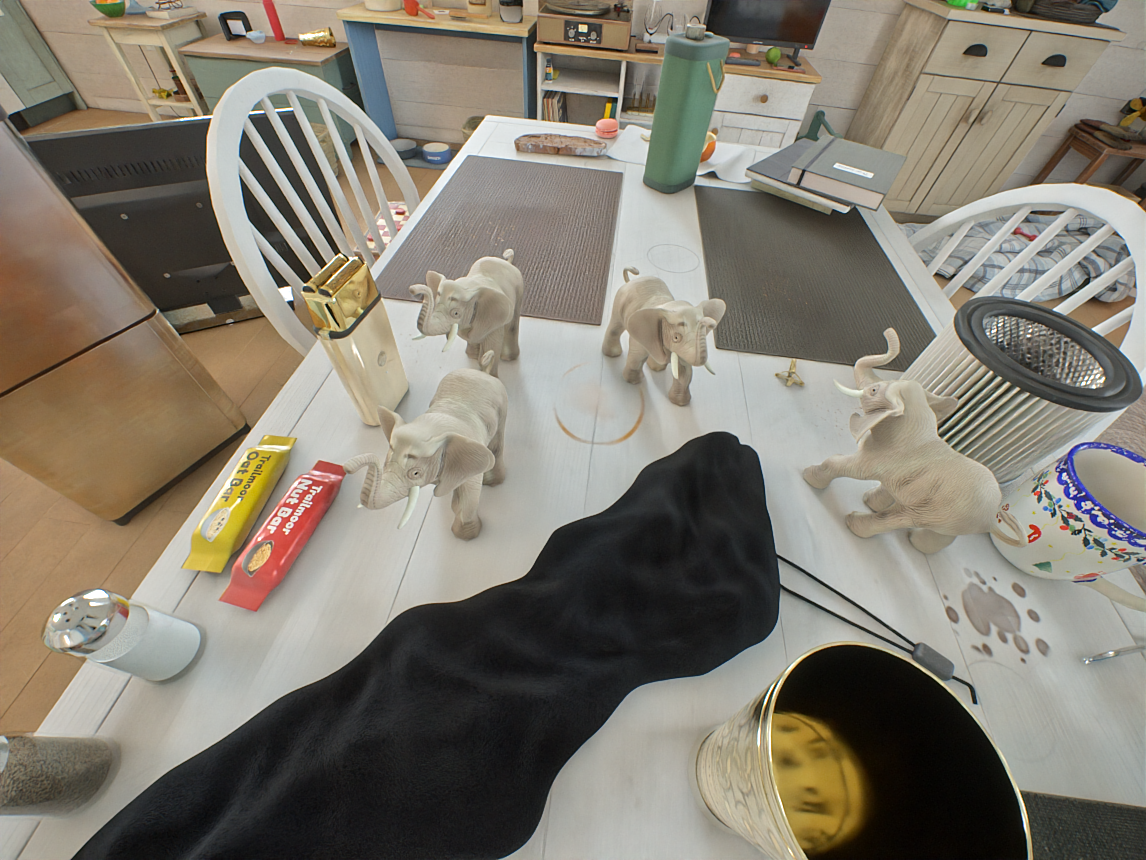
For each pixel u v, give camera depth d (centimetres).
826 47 220.7
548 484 39.2
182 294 151.3
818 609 33.8
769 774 14.3
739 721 19.5
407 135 276.0
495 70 245.2
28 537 107.6
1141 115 214.5
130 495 108.2
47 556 105.1
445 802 24.0
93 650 23.0
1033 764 28.1
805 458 42.7
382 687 26.8
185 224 137.6
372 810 23.2
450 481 29.8
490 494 38.3
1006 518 29.2
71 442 93.2
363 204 81.2
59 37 254.3
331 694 27.1
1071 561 32.5
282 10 234.4
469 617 29.7
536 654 28.9
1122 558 30.3
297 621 31.0
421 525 36.1
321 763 23.8
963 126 201.7
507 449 41.3
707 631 29.9
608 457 41.4
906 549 37.3
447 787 24.1
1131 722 29.9
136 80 235.1
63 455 92.9
